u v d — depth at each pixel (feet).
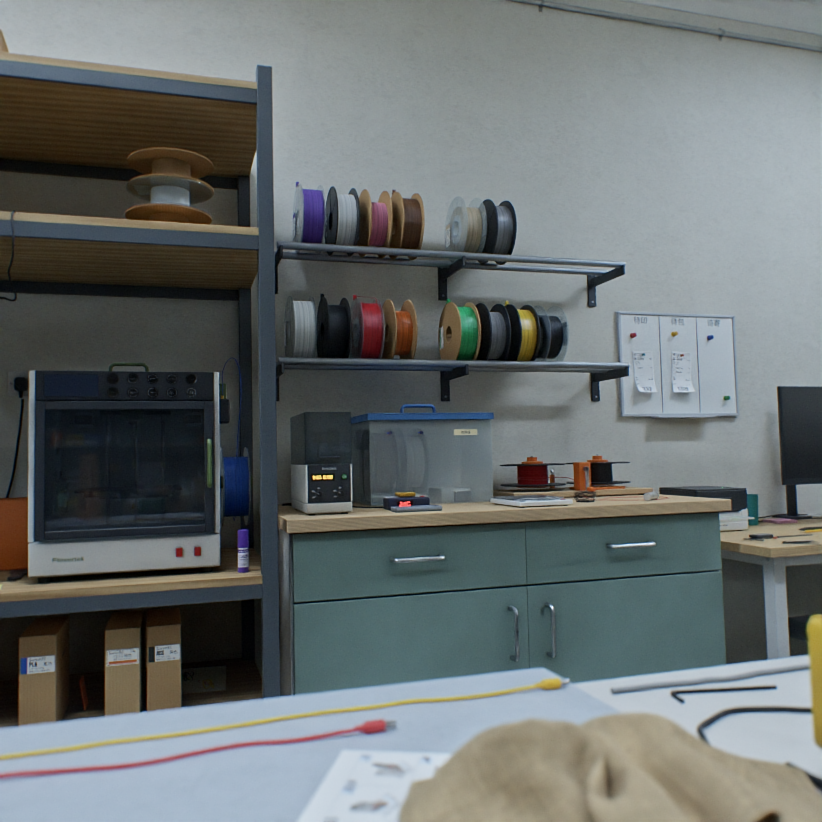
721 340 9.210
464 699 2.231
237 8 7.784
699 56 9.419
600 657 6.375
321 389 7.789
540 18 8.802
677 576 6.638
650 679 2.612
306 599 5.700
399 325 7.386
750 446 9.275
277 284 7.706
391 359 7.348
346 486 6.069
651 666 6.509
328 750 1.872
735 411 9.204
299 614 5.679
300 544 5.713
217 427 5.809
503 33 8.651
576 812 1.375
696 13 9.432
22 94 5.766
